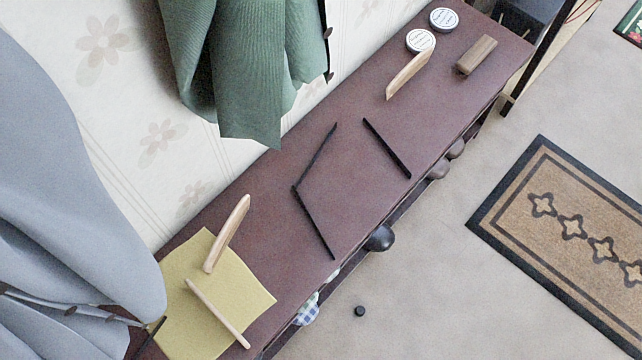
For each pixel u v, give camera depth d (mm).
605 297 1408
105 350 702
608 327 1371
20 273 452
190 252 983
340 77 1148
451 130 1111
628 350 1342
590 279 1431
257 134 674
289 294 949
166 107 722
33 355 576
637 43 1828
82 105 591
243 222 1013
